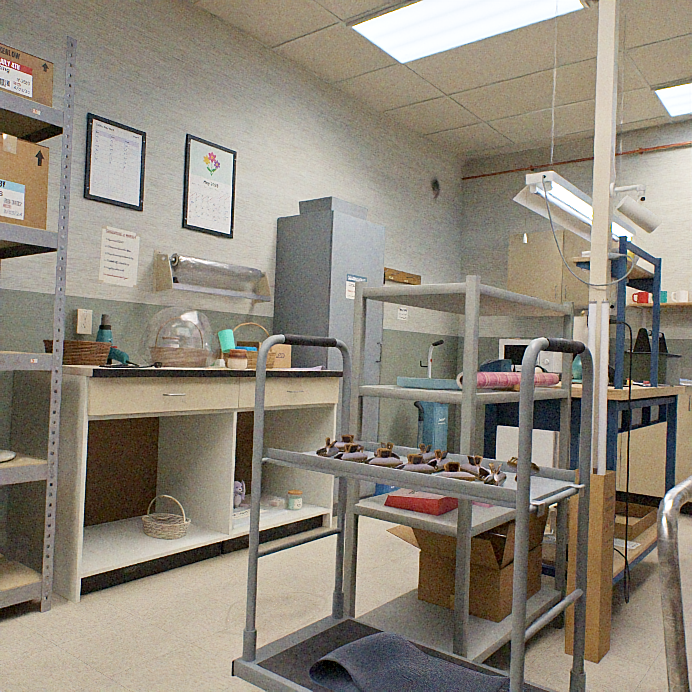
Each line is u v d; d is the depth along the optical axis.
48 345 2.718
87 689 1.810
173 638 2.152
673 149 4.926
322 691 1.470
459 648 1.735
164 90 3.382
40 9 2.856
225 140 3.721
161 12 3.357
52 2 2.898
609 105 2.278
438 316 5.723
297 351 3.922
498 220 5.811
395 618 2.048
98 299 3.109
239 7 3.535
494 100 4.650
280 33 3.803
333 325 3.805
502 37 3.748
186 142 3.496
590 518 2.117
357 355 1.987
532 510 1.202
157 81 3.347
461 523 1.745
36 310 2.872
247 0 3.462
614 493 2.198
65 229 2.355
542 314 2.395
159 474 3.371
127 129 3.198
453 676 1.540
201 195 3.581
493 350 5.796
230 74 3.740
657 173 4.991
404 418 5.314
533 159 5.625
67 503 2.480
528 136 5.356
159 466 3.373
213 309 3.678
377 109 4.893
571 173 5.411
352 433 1.988
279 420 3.893
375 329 4.147
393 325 5.154
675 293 4.760
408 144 5.271
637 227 5.068
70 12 2.966
